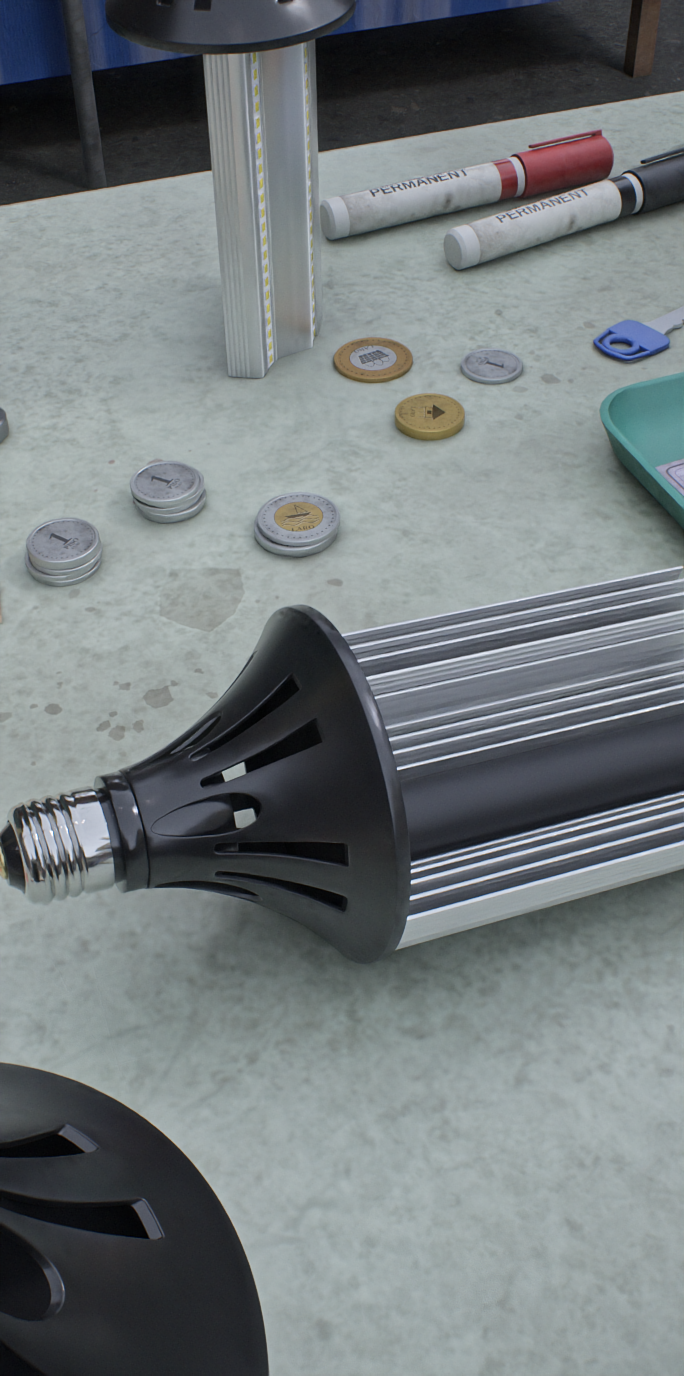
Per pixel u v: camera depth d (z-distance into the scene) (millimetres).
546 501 475
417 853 325
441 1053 326
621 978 339
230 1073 324
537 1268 289
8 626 438
